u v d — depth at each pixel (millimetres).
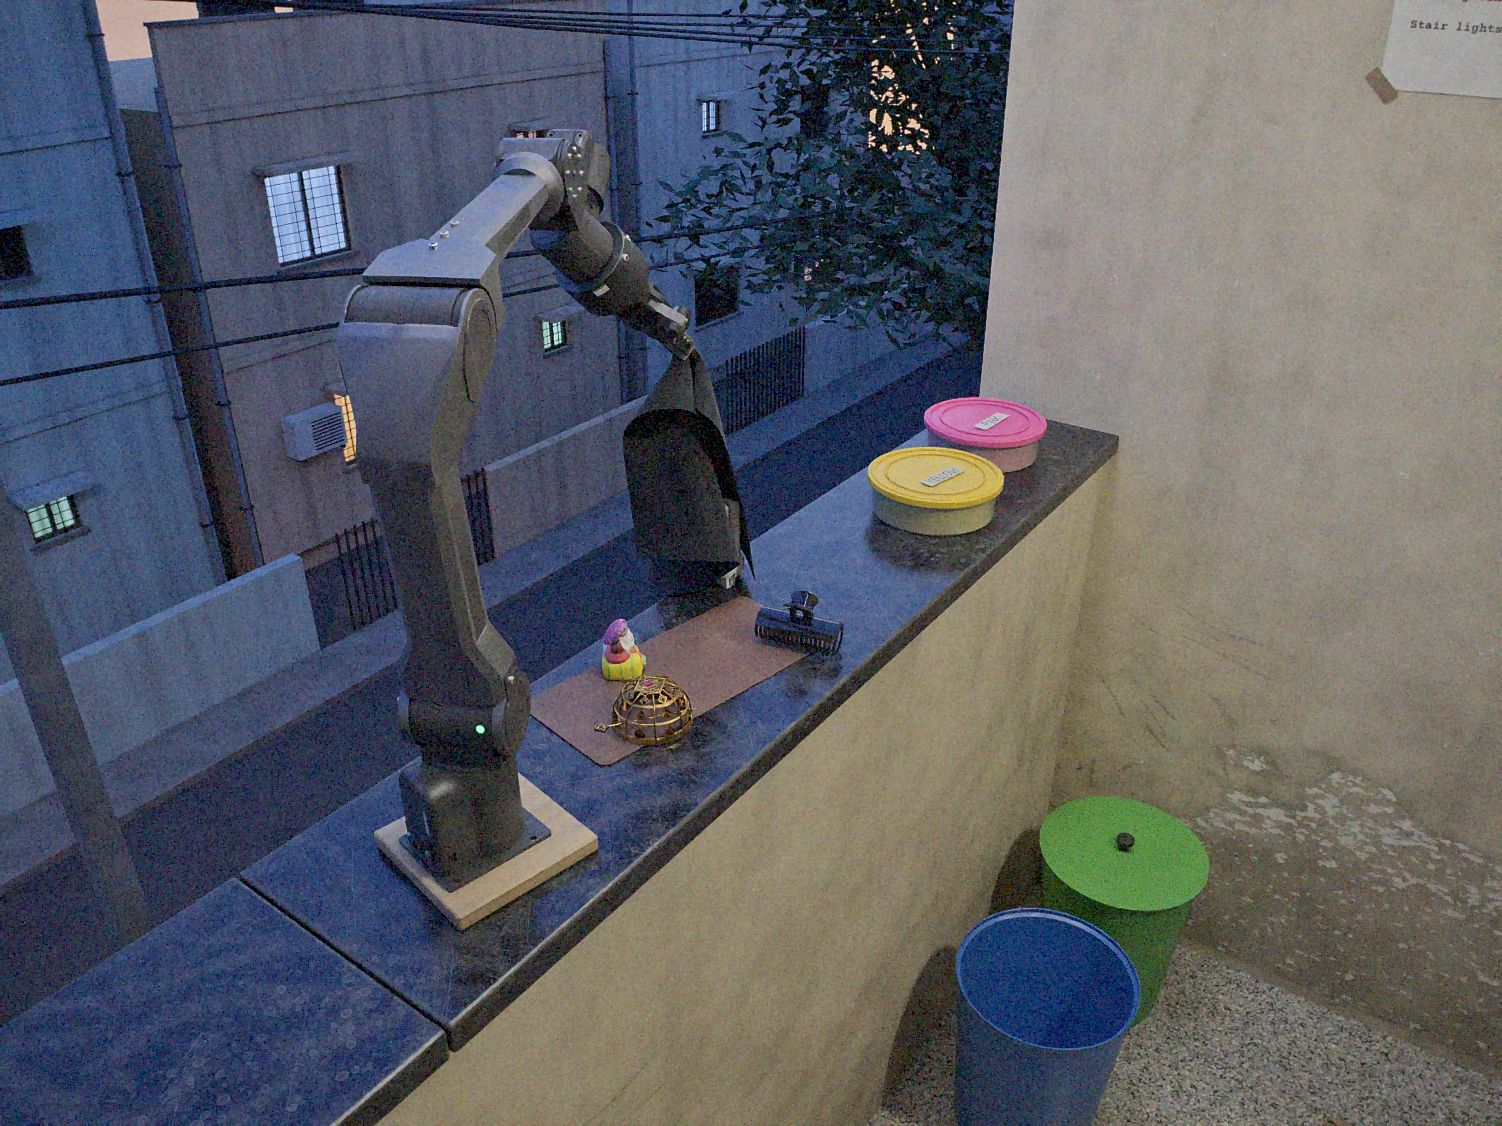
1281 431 1548
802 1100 1424
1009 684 1643
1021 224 1654
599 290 1023
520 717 854
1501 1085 1709
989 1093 1555
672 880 997
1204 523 1665
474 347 712
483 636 806
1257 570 1644
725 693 1106
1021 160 1616
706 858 1037
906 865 1494
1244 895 1866
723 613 1239
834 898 1319
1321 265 1438
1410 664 1563
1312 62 1354
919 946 1641
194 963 810
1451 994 1710
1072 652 1880
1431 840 1639
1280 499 1585
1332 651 1623
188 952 819
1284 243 1454
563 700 1097
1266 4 1359
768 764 1042
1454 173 1311
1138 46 1465
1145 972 1748
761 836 1117
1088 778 1962
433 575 754
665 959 1027
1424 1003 1743
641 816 953
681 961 1053
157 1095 713
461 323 694
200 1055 740
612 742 1039
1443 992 1717
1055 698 1872
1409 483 1475
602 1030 970
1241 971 1926
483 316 724
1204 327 1556
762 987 1222
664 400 1157
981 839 1747
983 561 1356
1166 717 1826
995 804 1756
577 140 982
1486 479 1417
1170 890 1687
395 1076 731
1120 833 1764
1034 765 1881
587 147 989
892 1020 1637
